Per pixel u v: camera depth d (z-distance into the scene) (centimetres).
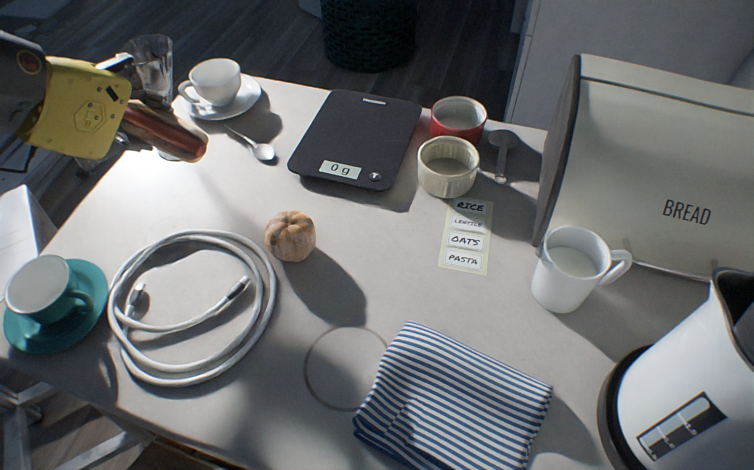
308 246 61.2
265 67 255.8
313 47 268.3
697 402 36.5
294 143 79.3
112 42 277.8
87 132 51.3
